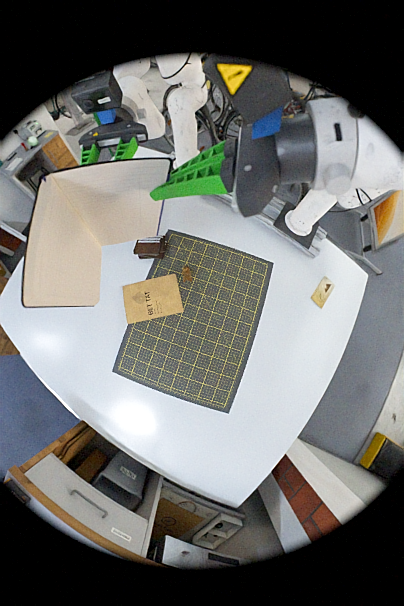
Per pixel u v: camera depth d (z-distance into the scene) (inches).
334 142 2.56
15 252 56.63
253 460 18.76
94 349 21.00
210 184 5.34
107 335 21.32
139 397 20.14
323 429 46.66
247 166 4.01
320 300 22.22
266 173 3.79
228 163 4.67
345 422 46.78
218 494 17.82
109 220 8.32
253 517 20.60
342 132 2.29
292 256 23.26
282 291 22.40
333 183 3.16
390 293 54.82
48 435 45.23
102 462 27.86
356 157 2.59
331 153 2.80
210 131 41.59
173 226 23.80
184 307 21.85
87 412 19.61
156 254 21.35
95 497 13.20
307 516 13.81
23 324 21.36
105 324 21.54
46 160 38.86
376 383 48.84
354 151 2.46
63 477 13.03
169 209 24.30
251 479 18.22
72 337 21.20
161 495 20.81
